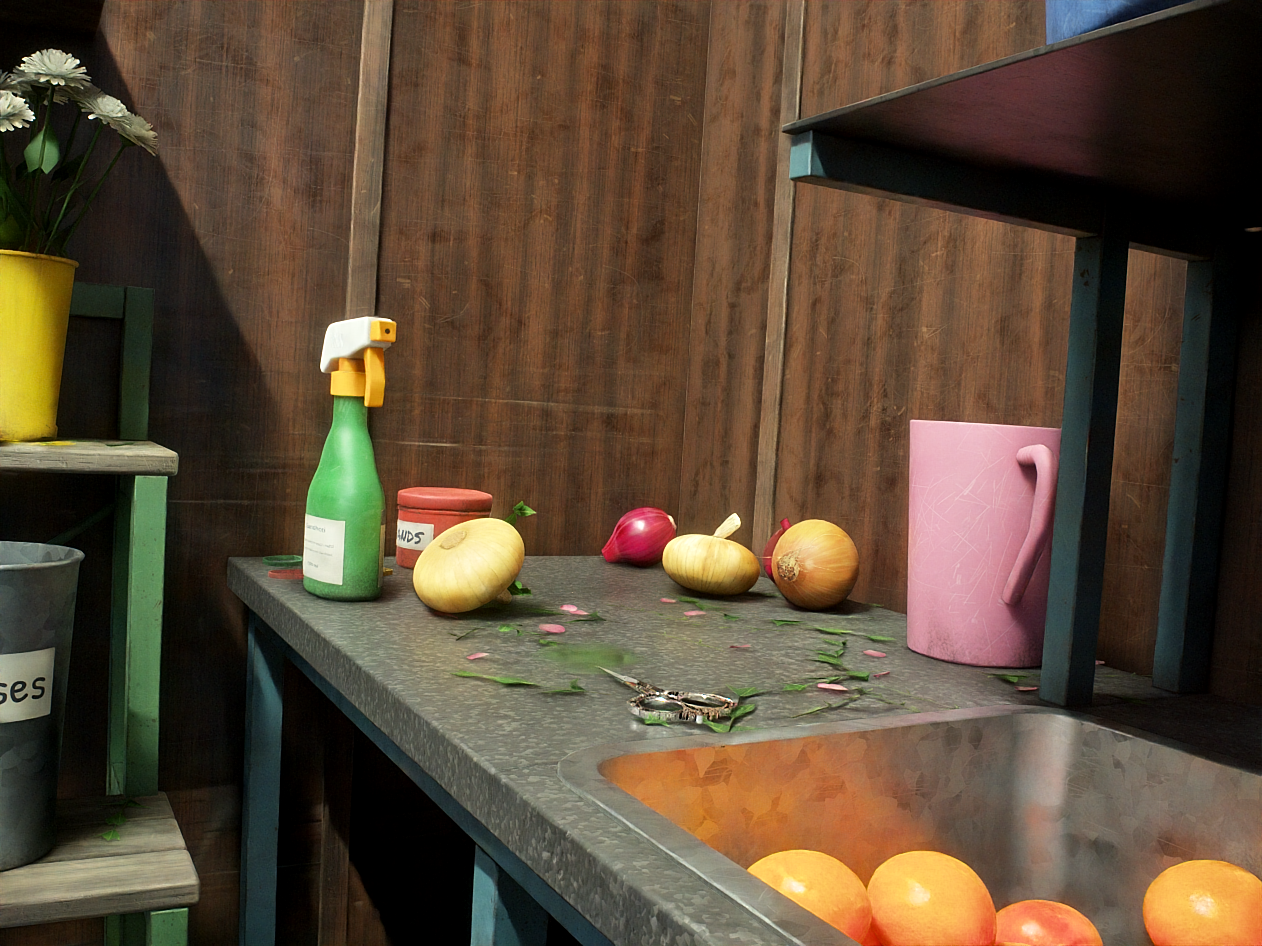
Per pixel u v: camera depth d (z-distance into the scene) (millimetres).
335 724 1199
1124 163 602
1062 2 471
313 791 1198
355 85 1166
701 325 1350
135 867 779
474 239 1240
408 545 1112
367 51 1163
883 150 600
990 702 701
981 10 971
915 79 1042
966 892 527
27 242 904
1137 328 829
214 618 1137
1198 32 402
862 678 742
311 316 1162
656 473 1371
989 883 660
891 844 622
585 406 1319
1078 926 580
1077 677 701
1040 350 908
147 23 1066
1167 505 803
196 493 1121
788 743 587
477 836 579
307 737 1191
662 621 915
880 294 1077
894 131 573
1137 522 824
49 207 923
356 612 869
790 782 588
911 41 1047
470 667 712
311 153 1150
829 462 1136
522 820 482
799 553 987
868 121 558
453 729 573
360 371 927
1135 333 830
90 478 1073
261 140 1125
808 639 876
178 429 1108
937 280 1011
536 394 1289
